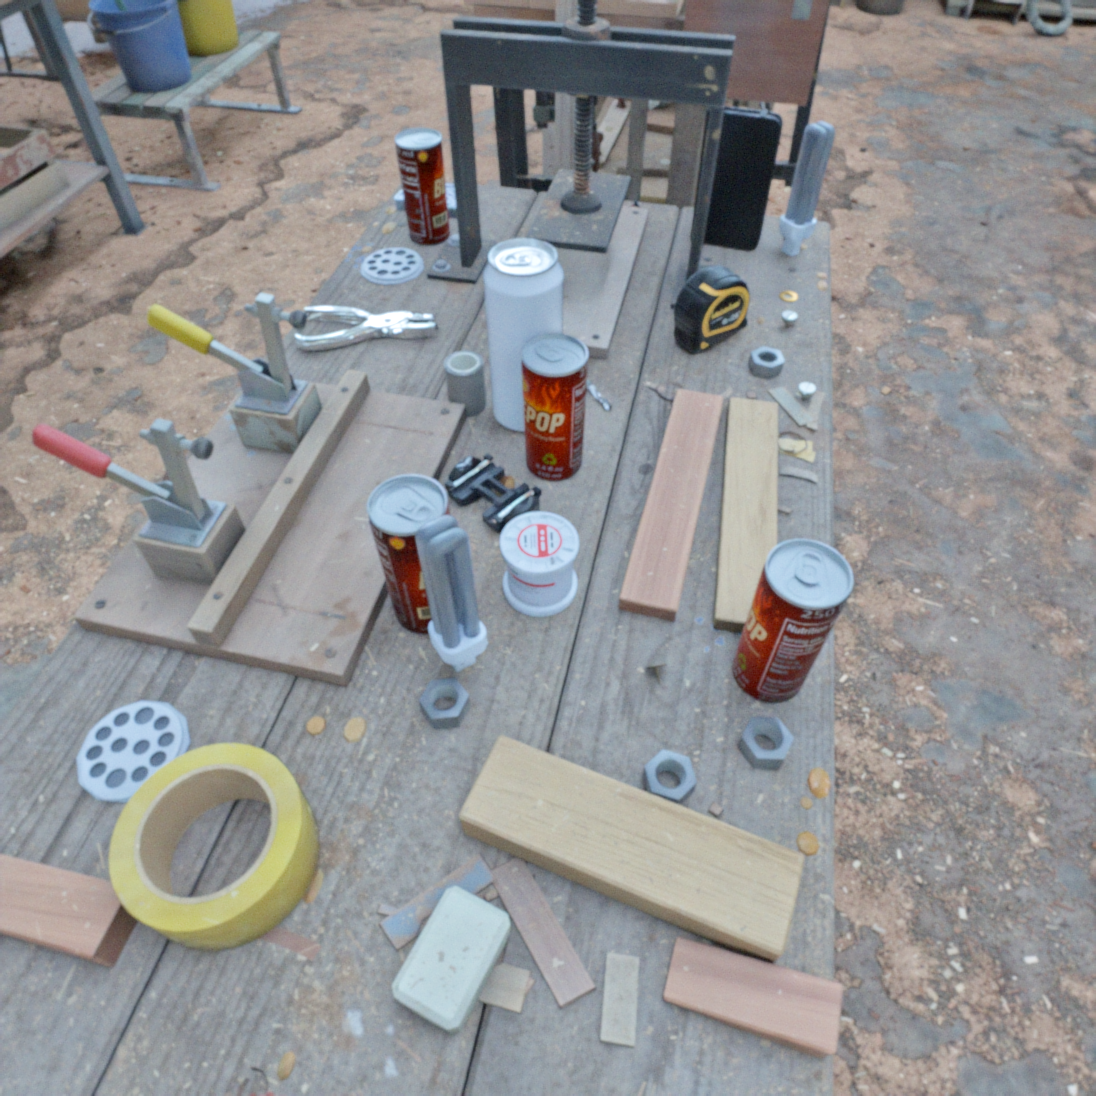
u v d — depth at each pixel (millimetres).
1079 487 1791
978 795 1325
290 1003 435
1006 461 1848
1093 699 1440
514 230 984
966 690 1455
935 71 3461
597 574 630
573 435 660
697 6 953
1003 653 1506
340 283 907
